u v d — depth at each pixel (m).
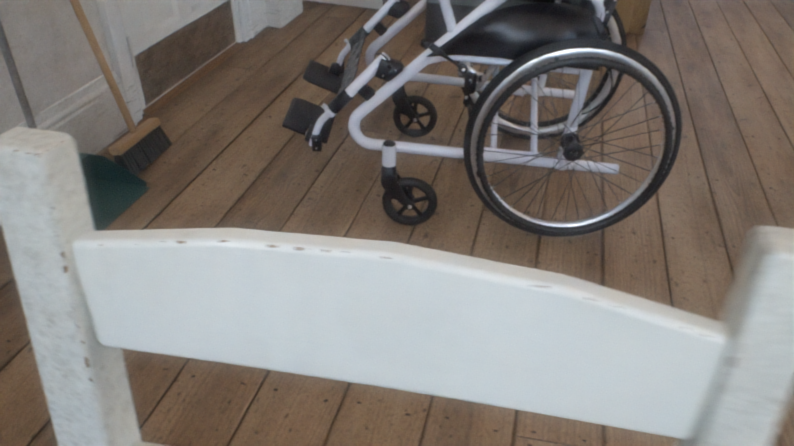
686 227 1.953
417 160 2.180
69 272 0.316
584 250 1.825
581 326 0.296
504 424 1.321
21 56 1.754
